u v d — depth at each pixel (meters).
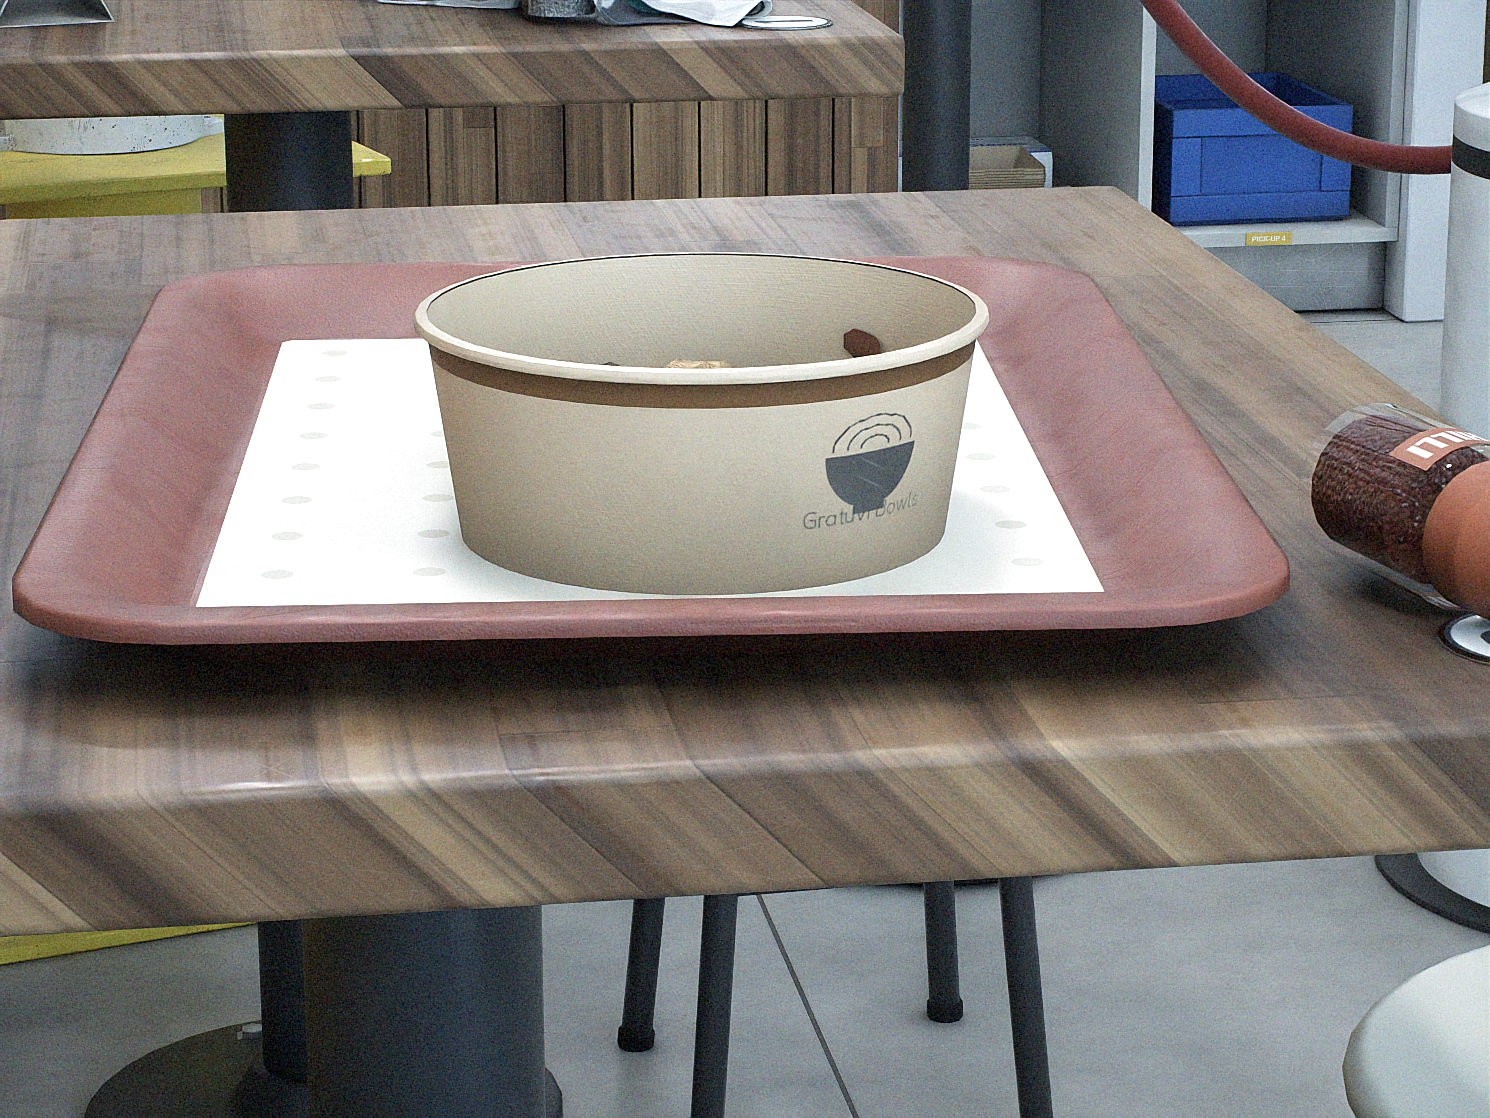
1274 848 0.829
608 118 4.495
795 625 0.839
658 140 4.512
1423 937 2.679
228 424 1.080
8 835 0.782
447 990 1.132
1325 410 1.114
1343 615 0.908
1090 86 4.846
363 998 1.134
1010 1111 2.390
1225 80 2.790
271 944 2.323
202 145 2.716
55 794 0.784
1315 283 4.744
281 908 0.796
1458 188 2.628
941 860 0.817
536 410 0.906
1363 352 4.533
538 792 0.798
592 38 1.899
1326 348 1.196
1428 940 2.674
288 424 1.084
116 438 0.997
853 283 1.015
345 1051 1.144
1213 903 2.745
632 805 0.802
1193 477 0.955
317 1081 1.159
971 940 2.675
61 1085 2.433
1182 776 0.821
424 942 1.126
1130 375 1.067
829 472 0.908
